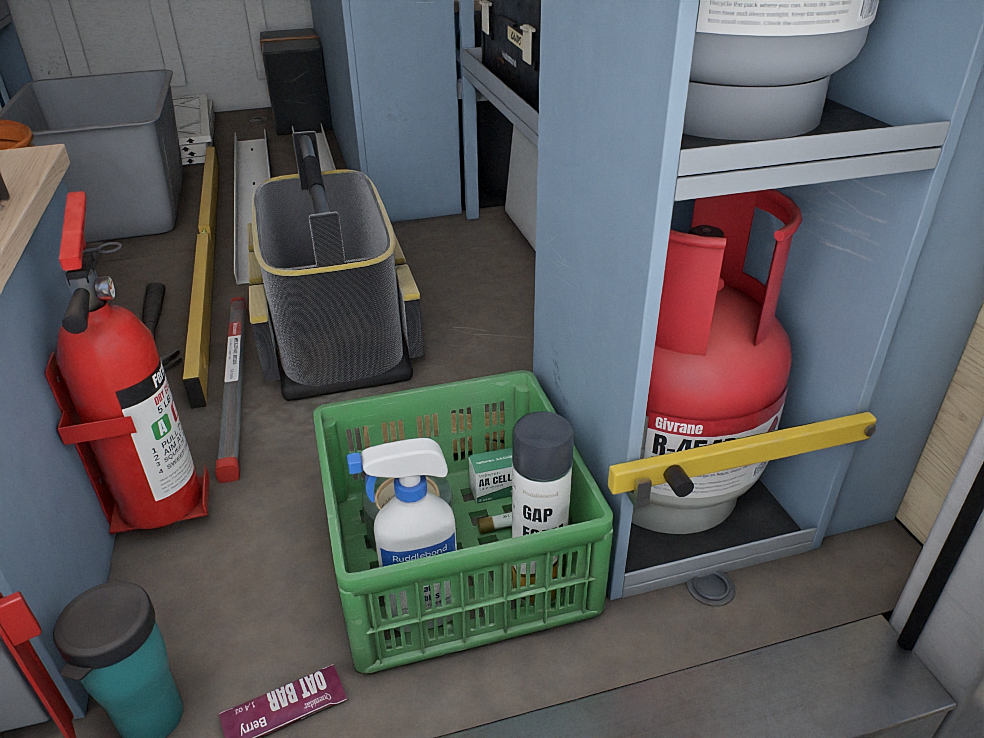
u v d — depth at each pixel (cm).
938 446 93.4
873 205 77.7
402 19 162.1
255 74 266.6
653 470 78.7
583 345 86.7
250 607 92.6
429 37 165.7
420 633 82.2
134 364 86.5
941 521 79.1
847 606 91.4
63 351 84.5
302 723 80.2
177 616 91.7
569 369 93.0
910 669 84.2
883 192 76.1
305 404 126.4
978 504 72.9
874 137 65.5
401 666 85.7
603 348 80.7
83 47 247.7
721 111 68.8
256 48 261.3
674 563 92.1
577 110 76.7
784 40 62.7
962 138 69.9
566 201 84.2
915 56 69.4
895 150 66.9
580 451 94.1
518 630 86.7
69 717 76.6
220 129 252.5
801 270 90.9
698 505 92.8
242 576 96.6
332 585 95.3
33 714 76.5
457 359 136.8
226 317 150.4
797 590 93.5
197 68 260.5
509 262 168.3
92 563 91.5
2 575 67.7
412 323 127.1
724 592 92.6
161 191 177.9
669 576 93.4
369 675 84.8
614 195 71.3
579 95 75.5
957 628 79.3
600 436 86.2
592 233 78.3
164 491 96.3
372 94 169.1
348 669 85.4
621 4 63.4
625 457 79.7
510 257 170.3
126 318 86.7
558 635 88.7
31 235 86.8
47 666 75.3
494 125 186.9
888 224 76.1
